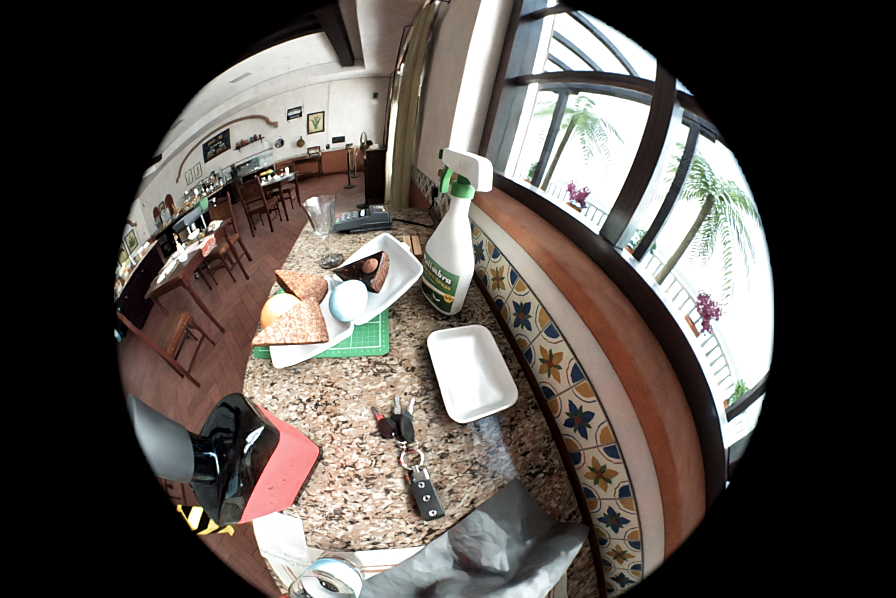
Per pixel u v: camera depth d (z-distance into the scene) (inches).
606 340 6.35
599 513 4.77
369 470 7.05
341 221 18.96
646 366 4.98
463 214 9.63
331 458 6.95
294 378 9.10
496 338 13.63
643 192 5.82
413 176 41.01
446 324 13.75
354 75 88.30
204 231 30.04
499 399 10.32
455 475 7.56
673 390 4.25
